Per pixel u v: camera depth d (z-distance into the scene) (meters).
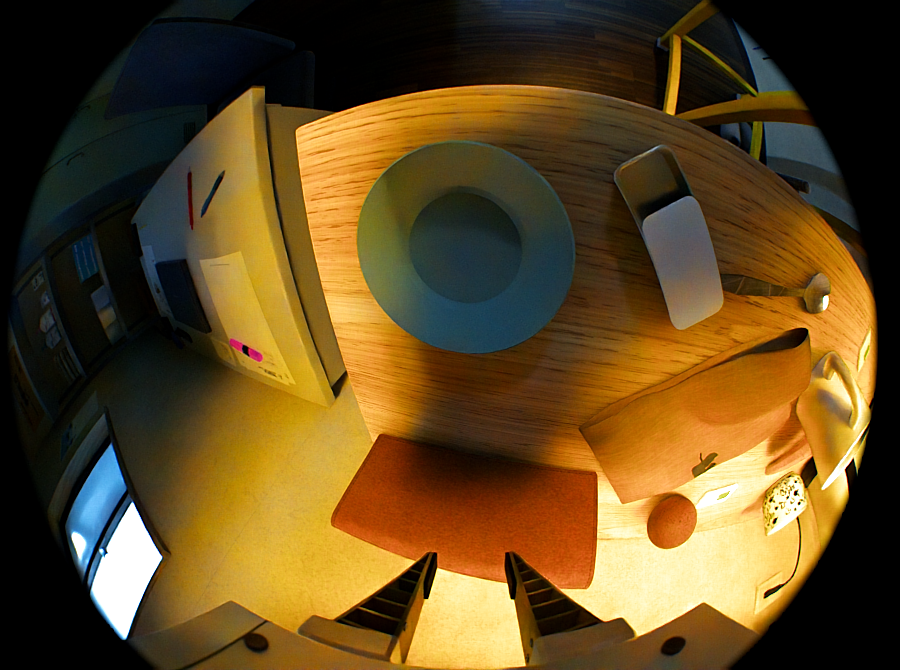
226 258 0.376
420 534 0.161
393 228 0.120
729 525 0.192
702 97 0.300
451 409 0.196
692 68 0.238
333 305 0.175
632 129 0.068
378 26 0.492
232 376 0.632
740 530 0.177
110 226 0.615
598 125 0.073
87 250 0.402
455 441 0.219
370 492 0.191
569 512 0.161
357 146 0.109
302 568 0.266
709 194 0.066
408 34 0.511
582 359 0.138
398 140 0.103
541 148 0.088
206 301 0.493
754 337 0.084
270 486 0.378
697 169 0.063
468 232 0.116
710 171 0.059
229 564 0.236
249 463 0.412
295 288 0.396
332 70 0.642
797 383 0.051
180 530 0.250
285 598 0.218
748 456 0.122
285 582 0.240
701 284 0.081
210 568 0.215
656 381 0.128
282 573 0.252
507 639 0.186
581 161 0.085
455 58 0.555
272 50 0.257
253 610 0.183
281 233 0.342
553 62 0.476
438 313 0.140
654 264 0.089
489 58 0.529
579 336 0.132
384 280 0.134
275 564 0.261
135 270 0.786
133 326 0.954
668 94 0.297
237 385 0.601
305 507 0.354
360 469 0.210
